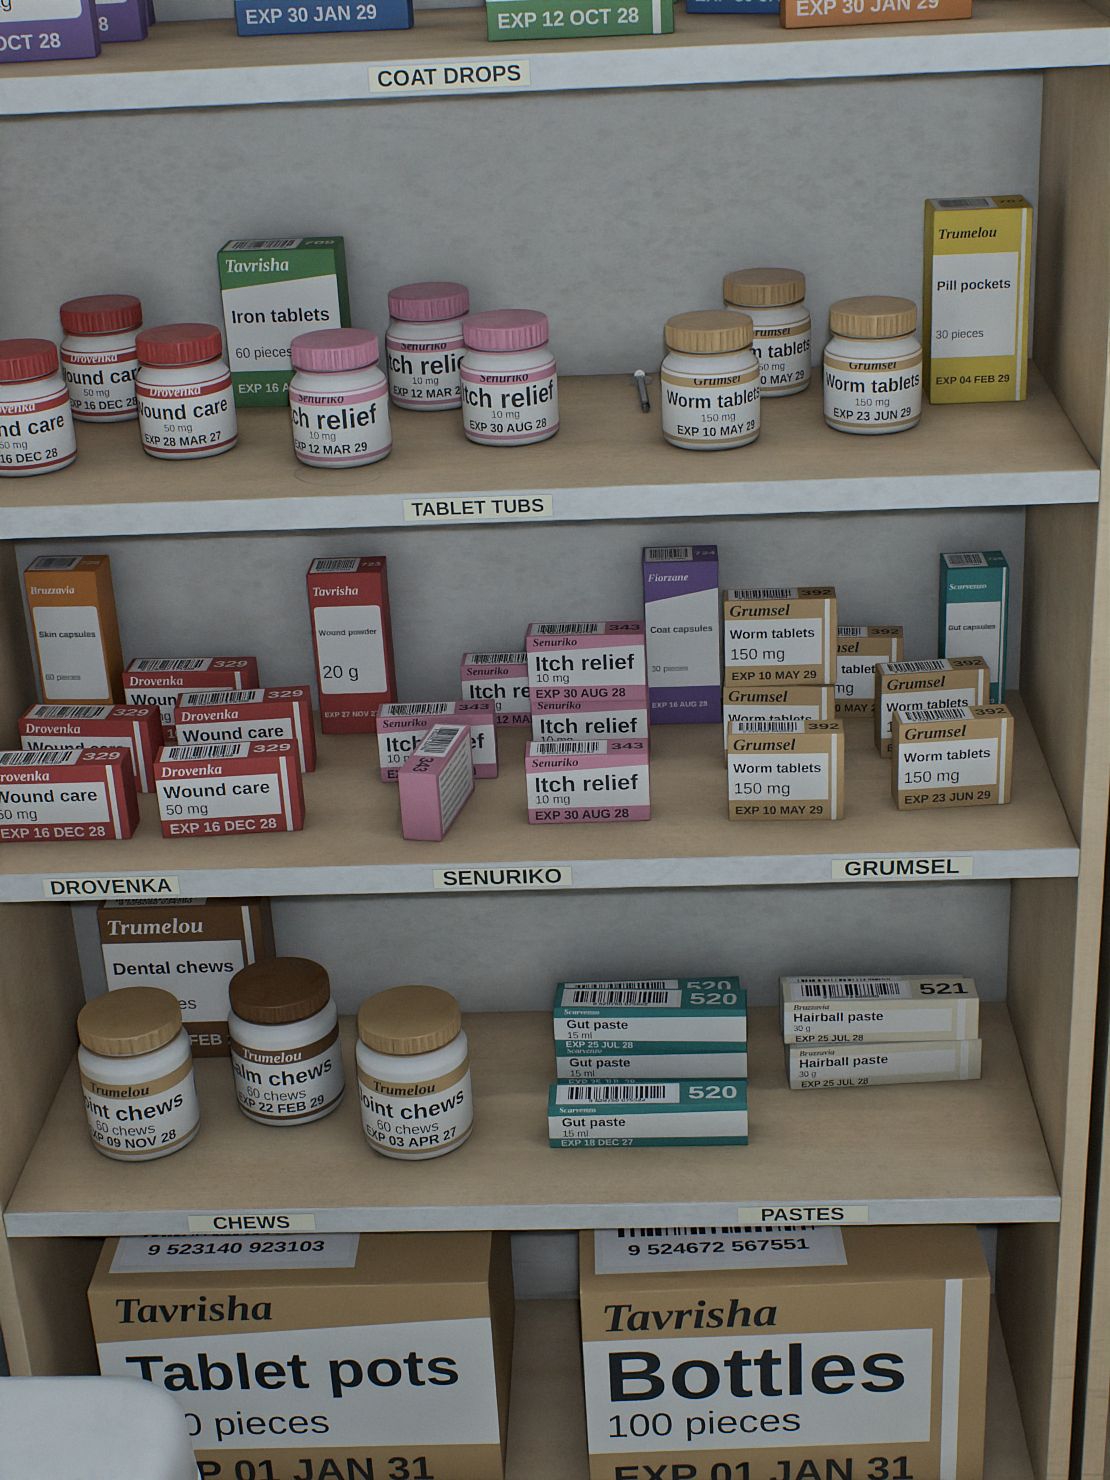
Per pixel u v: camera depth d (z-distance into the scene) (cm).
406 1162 177.7
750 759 161.4
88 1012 178.9
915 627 181.5
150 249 171.3
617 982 194.0
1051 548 165.3
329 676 179.7
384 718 170.5
